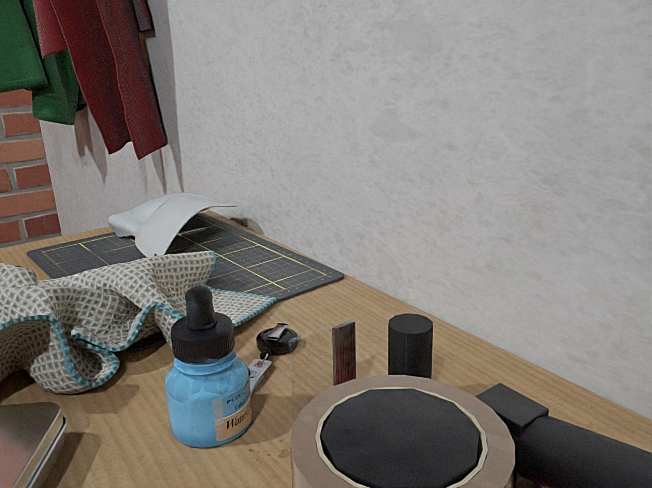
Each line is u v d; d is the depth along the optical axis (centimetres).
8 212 161.9
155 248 62.9
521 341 43.7
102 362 42.9
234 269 60.1
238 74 68.5
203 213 79.4
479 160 43.0
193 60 77.1
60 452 34.5
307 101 58.7
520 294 42.8
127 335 46.8
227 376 34.6
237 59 67.9
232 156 74.4
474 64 41.5
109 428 36.9
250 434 35.9
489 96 41.1
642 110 33.2
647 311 35.5
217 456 34.1
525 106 39.0
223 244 67.4
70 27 81.9
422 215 49.1
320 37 54.7
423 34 44.7
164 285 49.7
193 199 68.1
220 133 75.6
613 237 36.2
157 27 83.9
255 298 52.6
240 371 35.4
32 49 104.6
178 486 32.0
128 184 111.1
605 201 36.0
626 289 36.2
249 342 46.5
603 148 35.4
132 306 48.5
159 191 98.5
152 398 39.7
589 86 35.3
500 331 45.1
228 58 69.6
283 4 58.3
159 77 87.5
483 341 45.6
